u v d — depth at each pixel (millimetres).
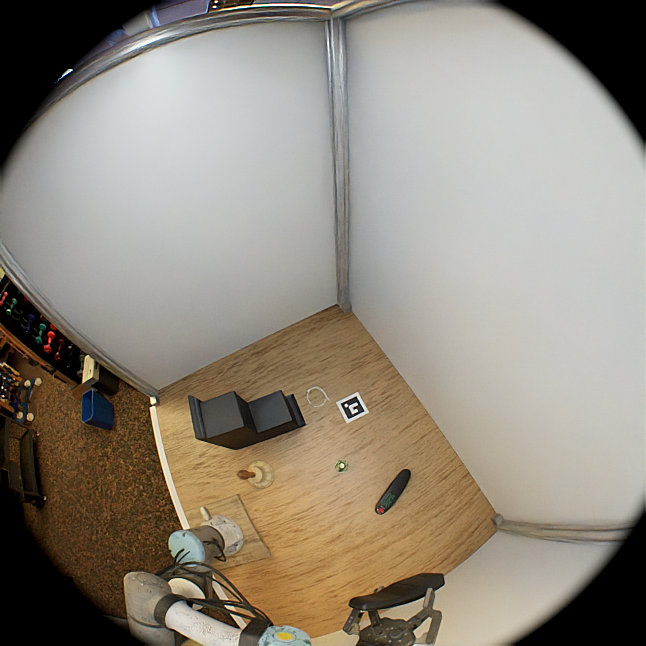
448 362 478
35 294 226
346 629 139
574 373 195
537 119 110
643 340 87
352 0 110
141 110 189
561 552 145
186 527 454
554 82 60
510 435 347
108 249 330
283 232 565
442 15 80
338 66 263
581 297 163
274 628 108
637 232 68
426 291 454
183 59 155
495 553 309
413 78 198
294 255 639
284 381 738
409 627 118
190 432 638
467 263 325
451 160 250
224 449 612
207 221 437
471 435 478
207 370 766
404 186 364
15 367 1688
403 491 528
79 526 733
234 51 185
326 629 269
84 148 164
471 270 324
